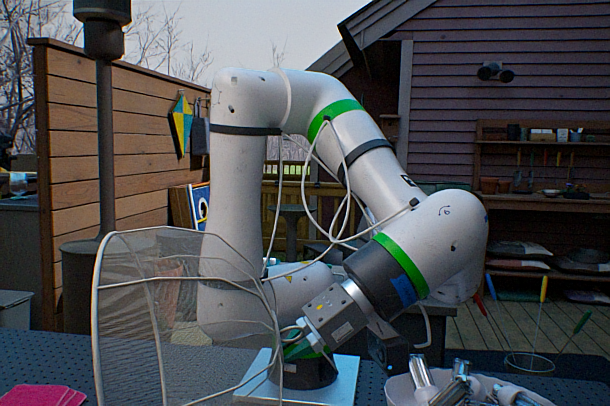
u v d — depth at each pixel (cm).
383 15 470.5
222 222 92.9
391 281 63.4
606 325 375.3
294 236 468.1
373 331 68.2
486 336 348.7
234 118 88.9
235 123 89.0
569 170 453.7
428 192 428.4
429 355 219.1
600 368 300.1
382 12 470.3
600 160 459.0
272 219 518.5
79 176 297.8
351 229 506.2
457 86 472.5
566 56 453.9
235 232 92.9
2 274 297.8
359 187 89.1
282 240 515.4
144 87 371.3
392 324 220.3
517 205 416.3
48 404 97.4
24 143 2060.4
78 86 293.5
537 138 449.7
